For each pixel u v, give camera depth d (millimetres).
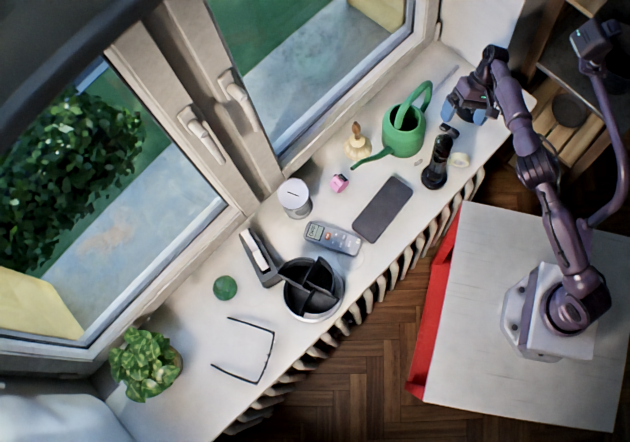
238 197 1270
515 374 1226
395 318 2138
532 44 1435
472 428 1966
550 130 1910
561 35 1483
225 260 1427
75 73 273
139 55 687
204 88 897
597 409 1168
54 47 253
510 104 970
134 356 1199
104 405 1335
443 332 1281
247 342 1355
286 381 1513
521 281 1249
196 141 958
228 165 1119
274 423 2066
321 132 1384
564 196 2198
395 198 1400
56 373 1199
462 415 1988
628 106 1389
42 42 250
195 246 1321
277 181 1383
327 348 2135
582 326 991
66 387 1228
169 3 658
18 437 876
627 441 1849
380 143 1474
